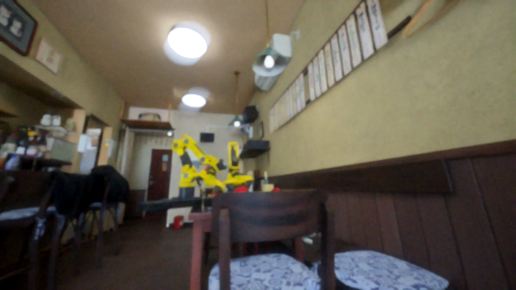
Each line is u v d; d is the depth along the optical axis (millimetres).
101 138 3491
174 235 3180
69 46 2322
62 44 2211
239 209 548
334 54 1367
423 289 623
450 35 733
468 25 683
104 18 2020
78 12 1944
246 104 4251
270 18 2072
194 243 826
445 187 713
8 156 1750
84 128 2657
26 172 1221
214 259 2090
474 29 667
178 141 1247
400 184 876
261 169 3092
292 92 2077
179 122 4422
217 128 4644
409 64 878
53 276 1452
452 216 705
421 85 825
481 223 631
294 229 568
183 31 2130
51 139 2186
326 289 580
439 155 746
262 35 2304
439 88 761
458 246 686
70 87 2367
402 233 879
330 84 1394
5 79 3070
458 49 708
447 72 737
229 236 513
